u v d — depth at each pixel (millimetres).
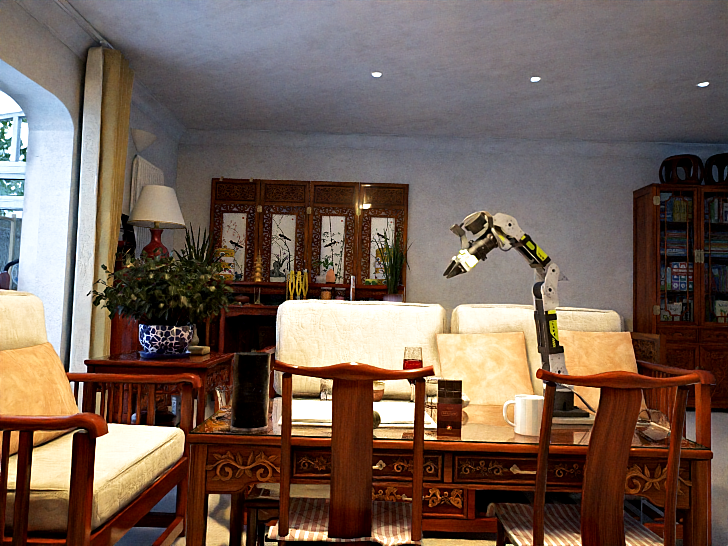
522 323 2841
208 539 2133
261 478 1470
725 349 5243
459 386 1517
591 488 1365
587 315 2865
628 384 1292
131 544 2069
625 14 3248
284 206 5684
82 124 3836
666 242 5308
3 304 1875
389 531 1459
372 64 4029
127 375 2181
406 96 4625
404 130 5523
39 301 2103
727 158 5372
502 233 1801
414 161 5758
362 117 5177
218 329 5096
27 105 3614
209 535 2169
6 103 5425
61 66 3553
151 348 2443
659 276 5286
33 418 1365
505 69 4044
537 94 4494
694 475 1469
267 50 3857
